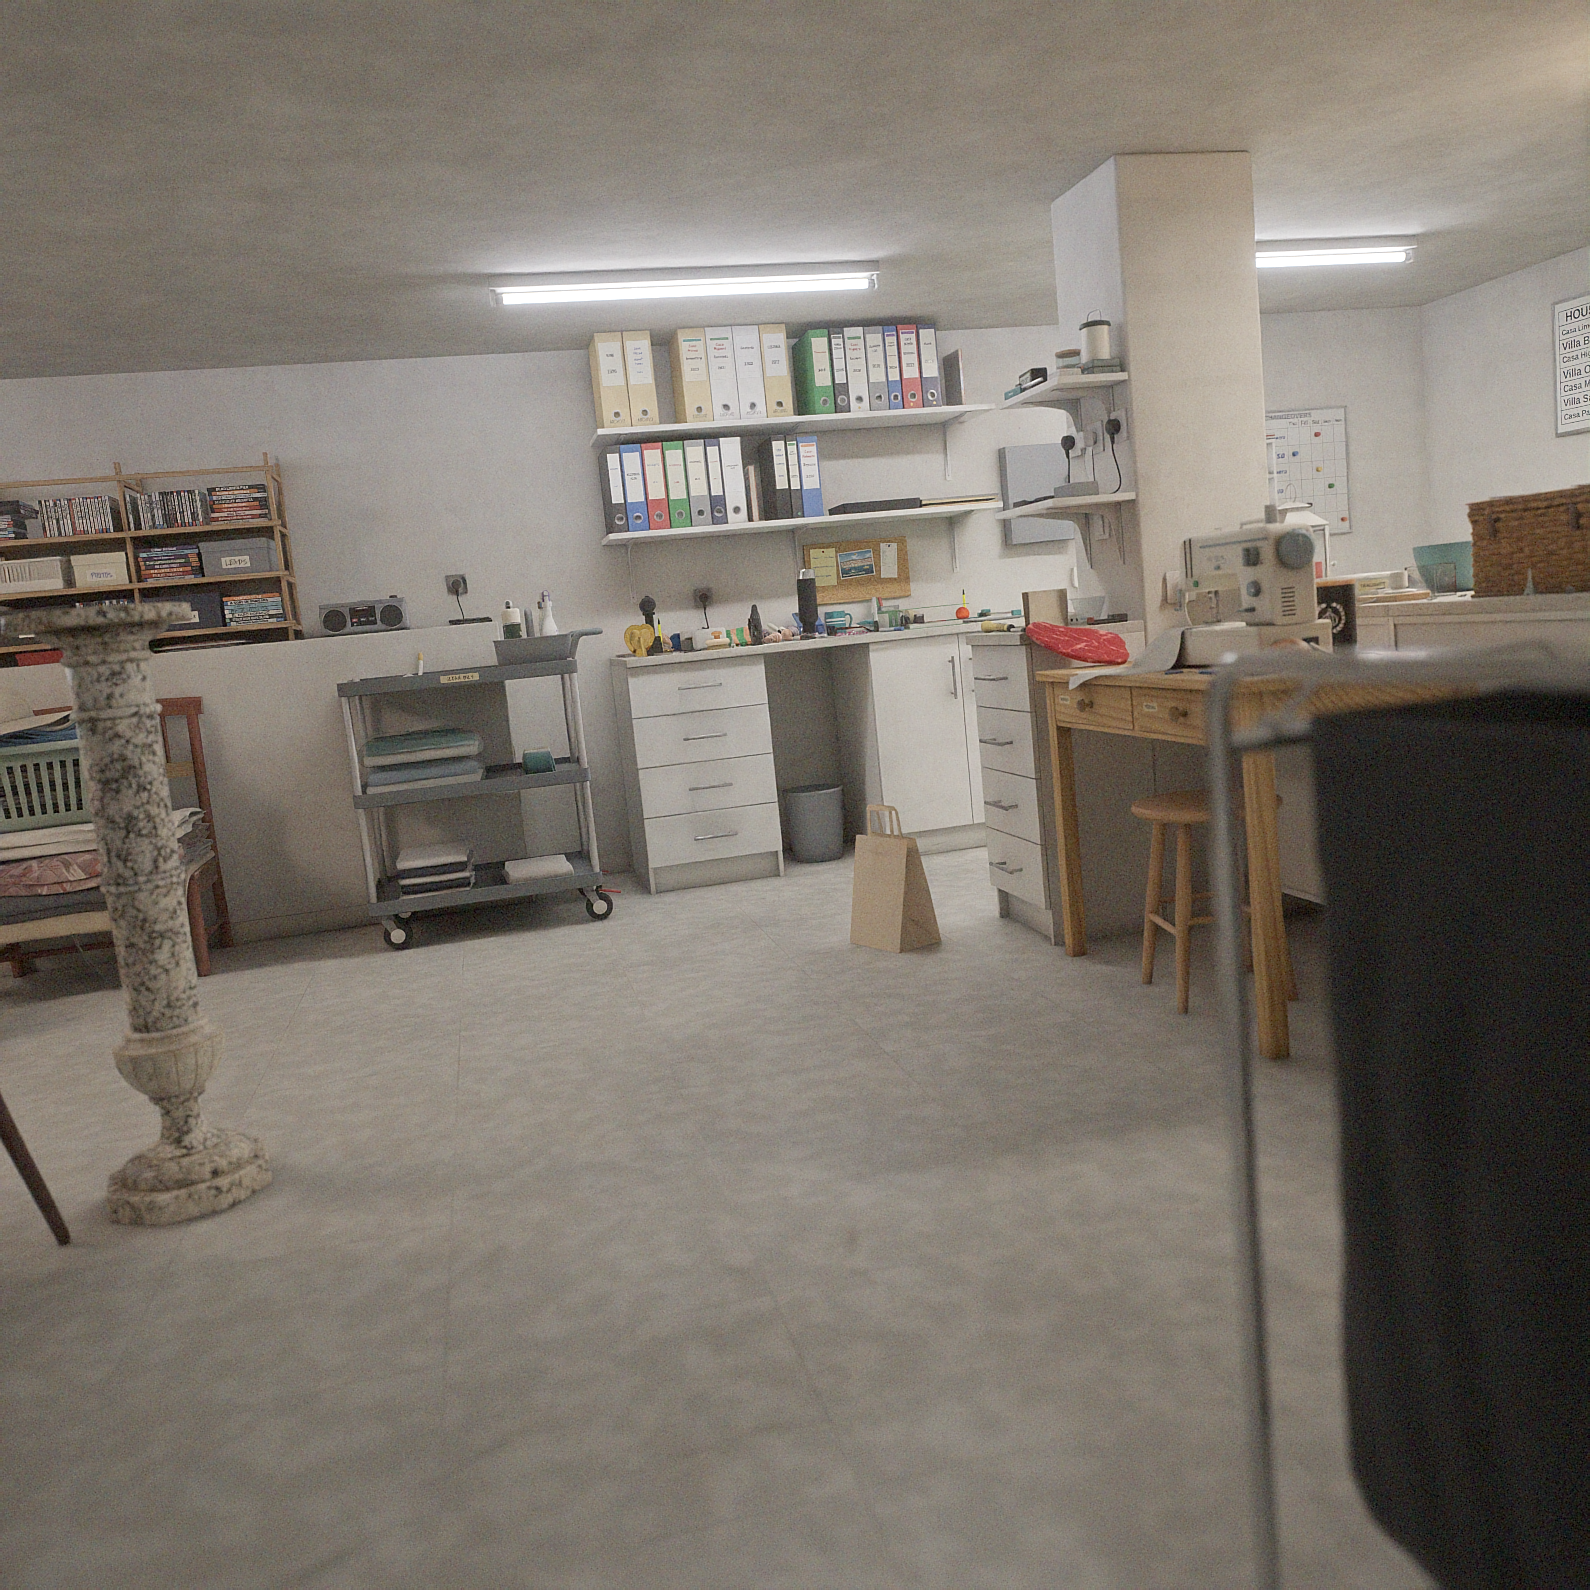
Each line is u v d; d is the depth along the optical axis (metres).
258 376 4.890
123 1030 3.694
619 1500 1.482
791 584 5.429
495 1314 1.921
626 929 4.331
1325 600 2.834
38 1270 2.217
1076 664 3.545
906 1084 2.680
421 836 4.839
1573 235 4.877
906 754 5.004
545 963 3.982
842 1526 1.404
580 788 4.904
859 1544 1.374
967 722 5.047
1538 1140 0.748
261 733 4.677
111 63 2.386
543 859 4.681
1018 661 3.561
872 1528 1.396
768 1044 3.018
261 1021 3.645
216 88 2.531
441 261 3.799
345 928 4.797
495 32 2.414
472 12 2.329
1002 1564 1.326
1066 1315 1.769
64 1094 3.165
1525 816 0.724
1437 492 6.014
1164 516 3.561
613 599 5.269
